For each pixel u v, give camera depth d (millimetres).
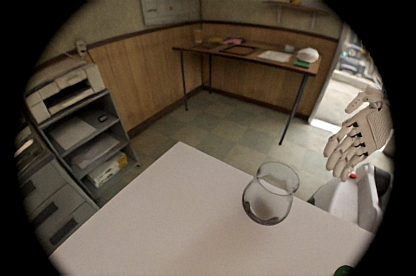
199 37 1663
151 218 311
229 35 1798
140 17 1266
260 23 1552
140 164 1389
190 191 353
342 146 246
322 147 1555
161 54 1618
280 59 1204
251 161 1441
